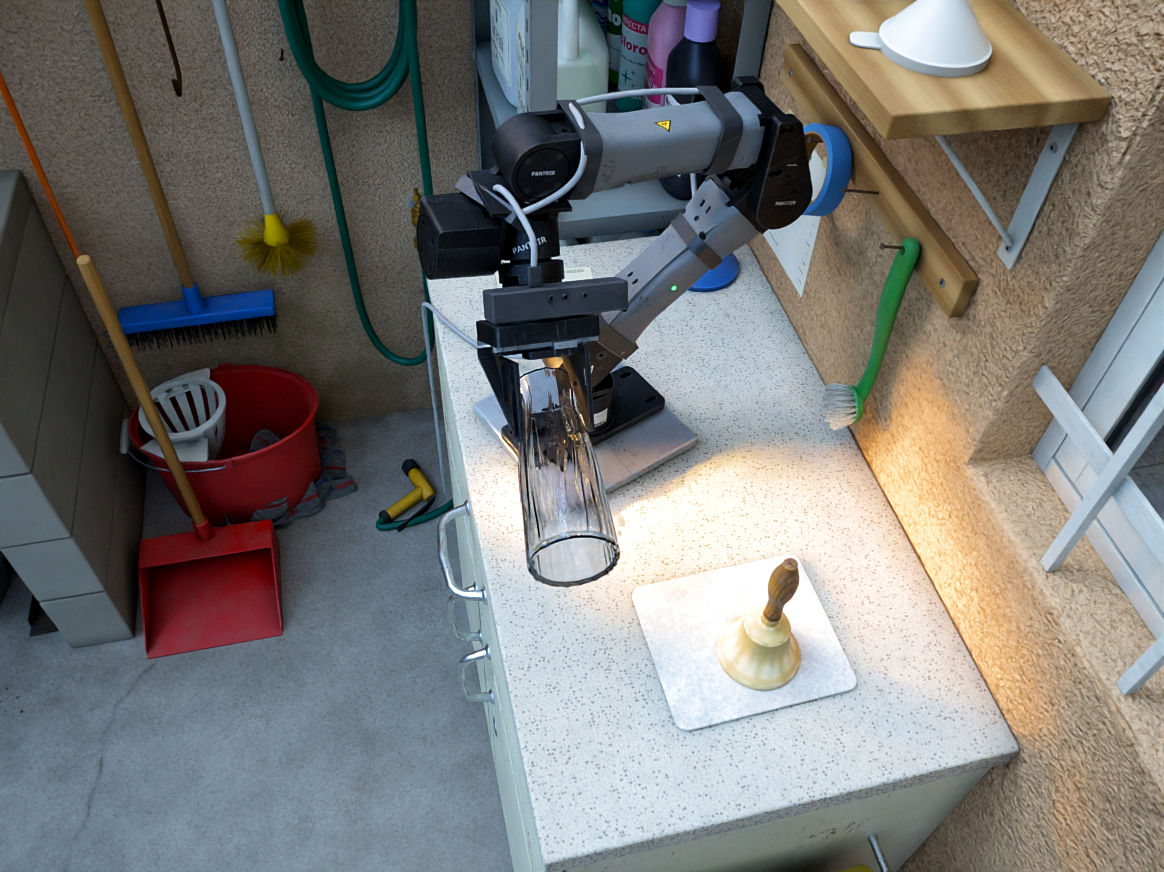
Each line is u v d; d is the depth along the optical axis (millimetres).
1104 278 758
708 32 1230
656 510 1057
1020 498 897
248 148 1739
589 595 983
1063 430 879
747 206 934
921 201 925
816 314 1194
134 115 1581
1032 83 665
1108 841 790
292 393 2094
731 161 881
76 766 1741
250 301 1921
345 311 2072
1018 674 884
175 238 1770
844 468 1108
